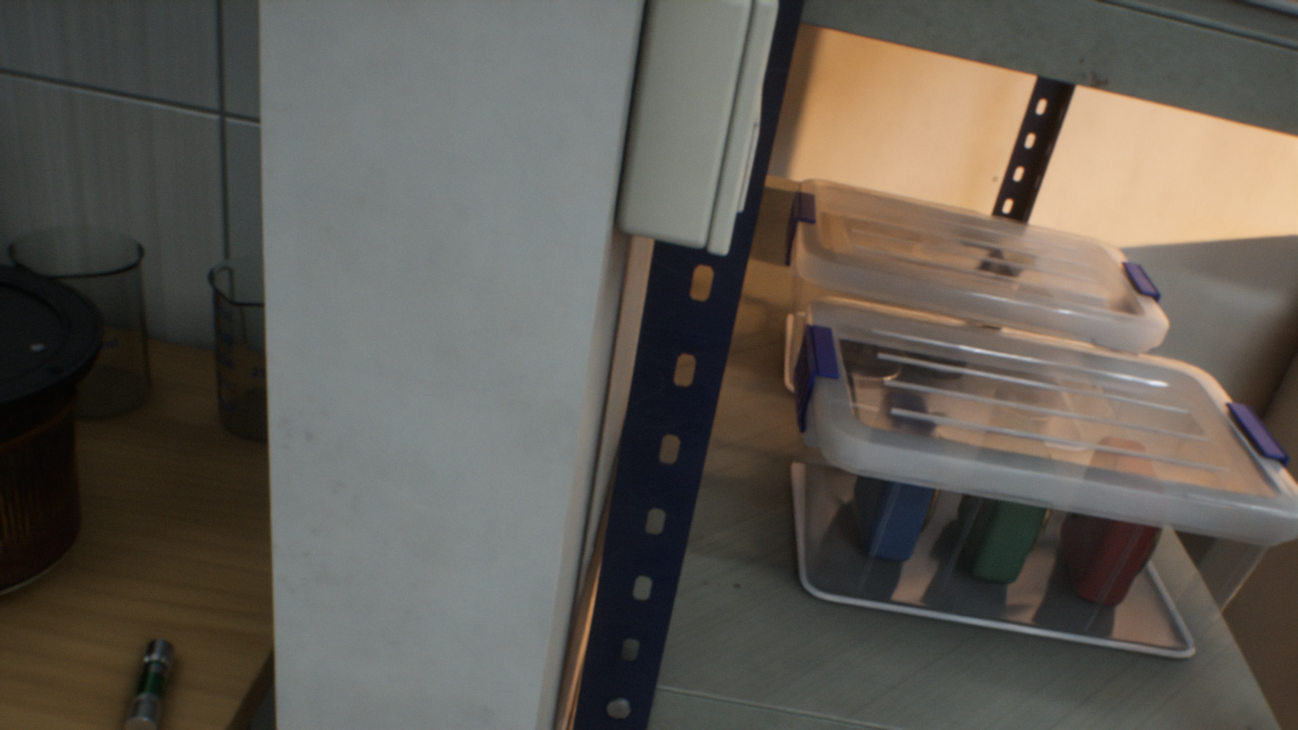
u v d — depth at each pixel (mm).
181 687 529
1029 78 1340
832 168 1406
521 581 403
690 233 349
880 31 395
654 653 549
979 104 1359
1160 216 1423
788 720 573
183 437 694
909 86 1350
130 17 677
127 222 747
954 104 1360
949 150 1389
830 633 627
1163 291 1477
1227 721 633
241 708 529
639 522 507
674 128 332
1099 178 1401
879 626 641
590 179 324
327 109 316
